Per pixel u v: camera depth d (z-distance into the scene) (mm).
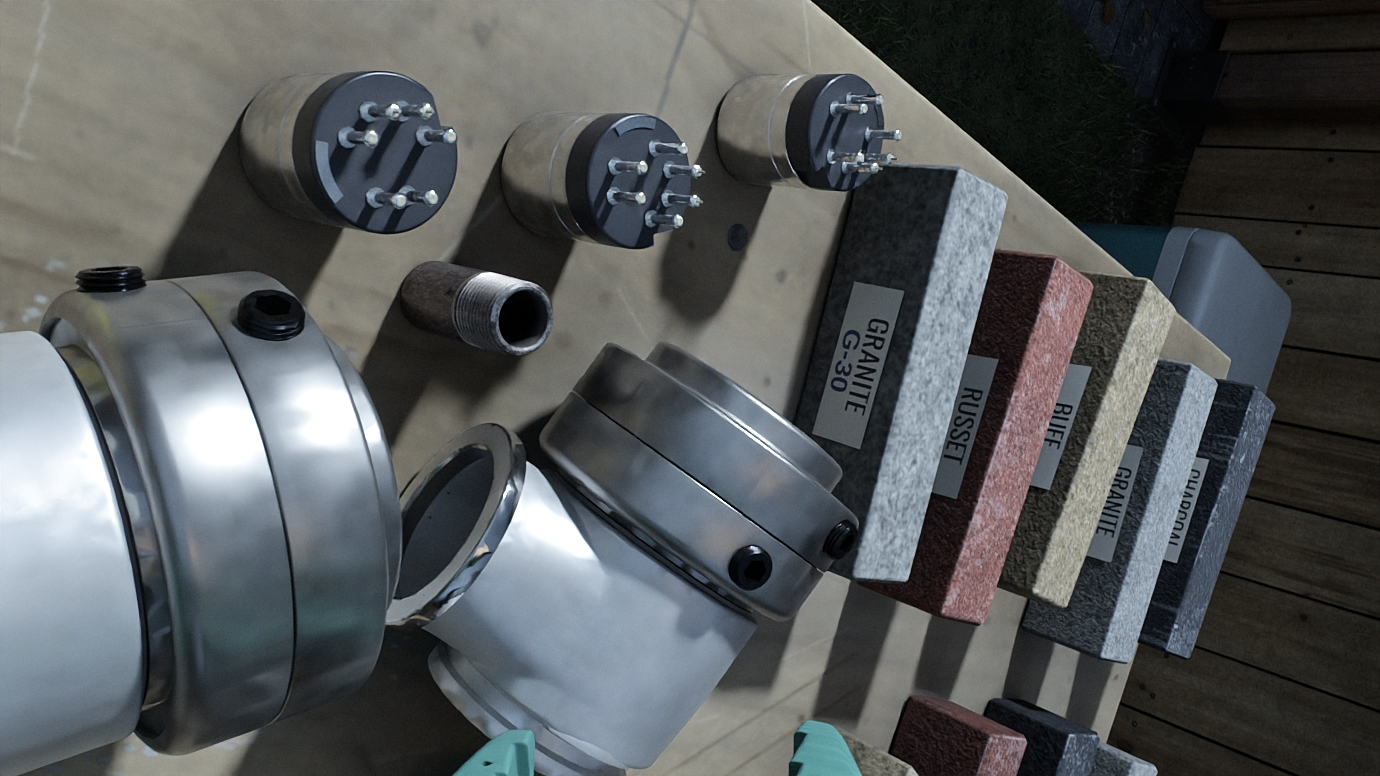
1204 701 1934
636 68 299
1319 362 1955
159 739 177
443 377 279
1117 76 2037
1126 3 2022
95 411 162
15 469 149
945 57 1711
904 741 441
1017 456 389
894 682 438
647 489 245
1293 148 2084
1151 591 483
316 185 211
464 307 245
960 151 399
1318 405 1938
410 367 272
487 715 252
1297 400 1963
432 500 274
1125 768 511
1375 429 1868
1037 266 386
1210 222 2154
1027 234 437
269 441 164
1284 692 1855
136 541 159
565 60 284
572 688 248
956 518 383
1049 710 530
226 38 230
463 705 255
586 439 255
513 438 252
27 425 153
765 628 380
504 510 237
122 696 161
